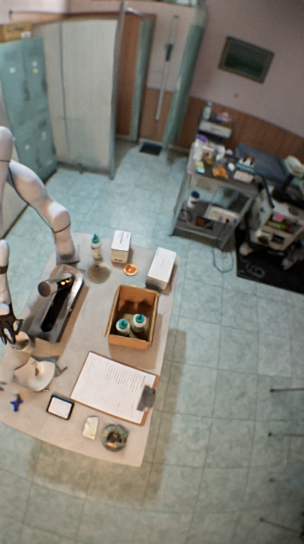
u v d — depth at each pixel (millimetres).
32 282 1785
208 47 1948
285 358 1711
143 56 2004
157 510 958
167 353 1633
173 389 1484
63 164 2817
